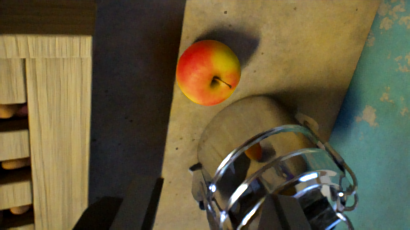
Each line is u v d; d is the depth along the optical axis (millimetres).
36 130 171
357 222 409
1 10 163
